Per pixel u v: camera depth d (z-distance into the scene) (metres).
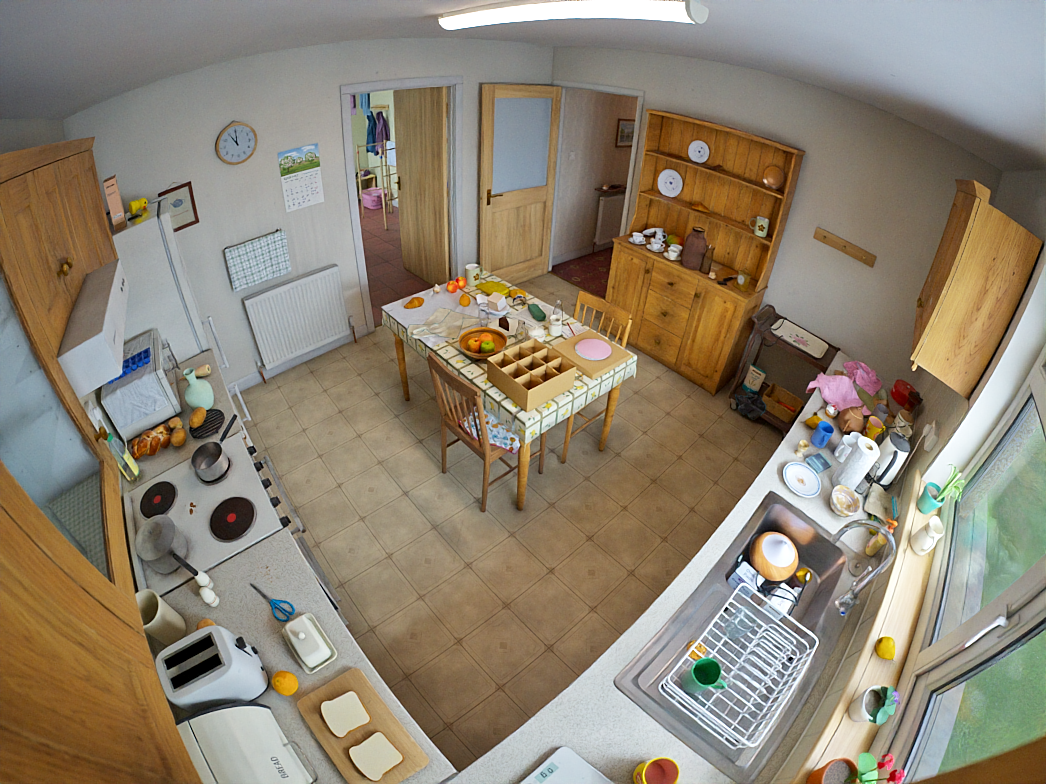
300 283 2.970
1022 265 0.755
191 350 1.950
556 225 4.679
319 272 3.041
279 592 1.105
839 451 1.586
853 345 2.616
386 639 1.847
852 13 0.514
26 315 0.425
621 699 0.949
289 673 0.887
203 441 1.518
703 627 1.103
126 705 0.304
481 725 1.571
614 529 2.402
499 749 0.843
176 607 0.988
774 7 0.714
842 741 0.650
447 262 4.095
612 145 4.547
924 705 0.570
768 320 2.899
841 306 2.582
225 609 1.027
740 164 2.670
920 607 0.890
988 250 0.856
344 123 2.582
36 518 0.315
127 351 1.541
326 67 2.242
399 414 3.019
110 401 1.311
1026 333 0.777
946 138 1.431
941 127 1.228
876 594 1.068
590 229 5.105
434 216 3.895
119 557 0.541
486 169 3.504
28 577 0.244
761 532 1.526
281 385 3.188
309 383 3.222
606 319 3.837
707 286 2.944
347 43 2.219
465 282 2.828
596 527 2.410
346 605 1.956
